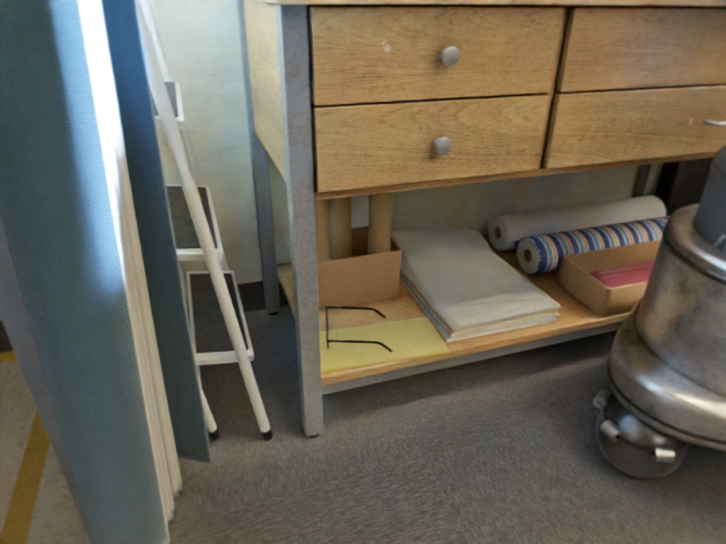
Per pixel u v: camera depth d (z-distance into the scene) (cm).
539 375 135.6
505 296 130.9
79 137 51.6
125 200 64.2
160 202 71.1
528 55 88.2
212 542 94.2
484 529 97.0
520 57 87.9
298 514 99.5
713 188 91.2
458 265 145.5
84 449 66.0
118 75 63.2
